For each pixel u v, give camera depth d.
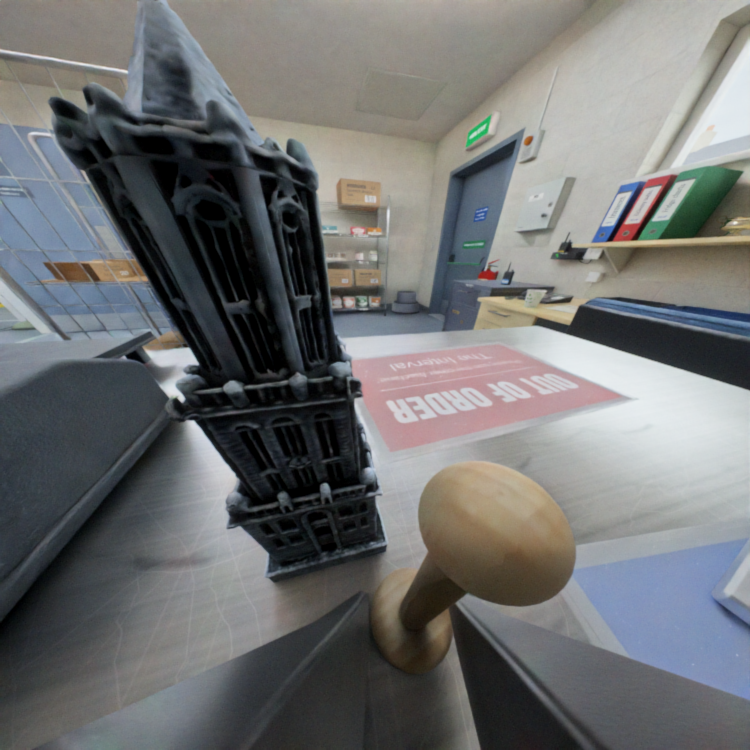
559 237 1.569
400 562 0.086
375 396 0.186
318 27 1.372
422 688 0.061
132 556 0.086
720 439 0.149
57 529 0.084
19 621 0.071
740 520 0.102
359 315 3.415
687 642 0.068
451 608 0.055
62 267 1.049
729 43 0.934
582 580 0.081
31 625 0.070
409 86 1.829
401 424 0.156
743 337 0.369
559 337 0.340
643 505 0.108
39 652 0.065
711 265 0.991
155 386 0.140
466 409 0.172
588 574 0.083
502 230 2.013
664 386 0.211
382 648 0.054
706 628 0.071
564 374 0.228
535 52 1.512
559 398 0.188
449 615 0.059
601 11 1.196
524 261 1.854
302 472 0.055
